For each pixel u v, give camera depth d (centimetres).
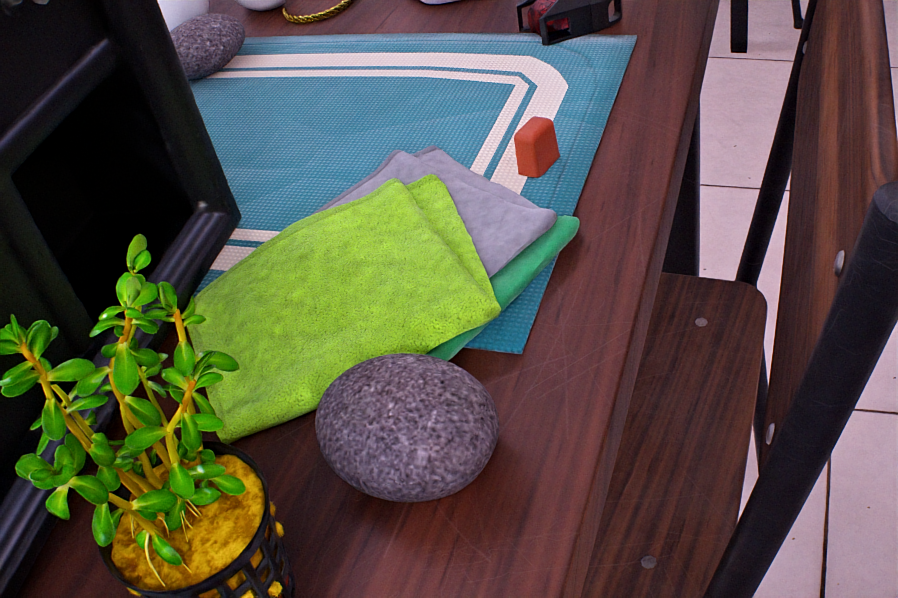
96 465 32.9
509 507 29.4
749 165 169.0
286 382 33.5
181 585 23.0
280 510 30.4
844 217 32.1
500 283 36.5
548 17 52.4
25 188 38.1
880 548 105.2
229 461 26.1
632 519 62.2
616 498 63.8
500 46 54.3
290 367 34.3
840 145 36.8
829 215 35.9
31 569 29.4
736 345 73.4
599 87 48.9
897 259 24.7
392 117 49.3
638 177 42.4
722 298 77.8
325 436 29.4
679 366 72.6
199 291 39.9
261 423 32.7
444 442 28.1
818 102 48.4
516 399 33.0
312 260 38.0
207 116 52.8
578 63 51.4
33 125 30.9
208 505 25.0
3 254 30.2
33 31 30.9
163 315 22.7
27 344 20.5
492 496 29.8
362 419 28.8
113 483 23.0
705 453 65.7
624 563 59.7
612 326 35.2
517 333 35.3
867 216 25.4
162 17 35.9
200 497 25.0
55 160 39.8
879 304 26.1
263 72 56.3
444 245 37.2
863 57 35.0
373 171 45.4
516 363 34.3
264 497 25.0
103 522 21.9
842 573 103.5
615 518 62.5
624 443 67.4
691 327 75.7
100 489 21.2
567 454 30.8
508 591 27.0
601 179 42.7
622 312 35.7
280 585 25.8
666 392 70.7
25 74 30.7
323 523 29.8
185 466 26.2
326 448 29.2
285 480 31.4
